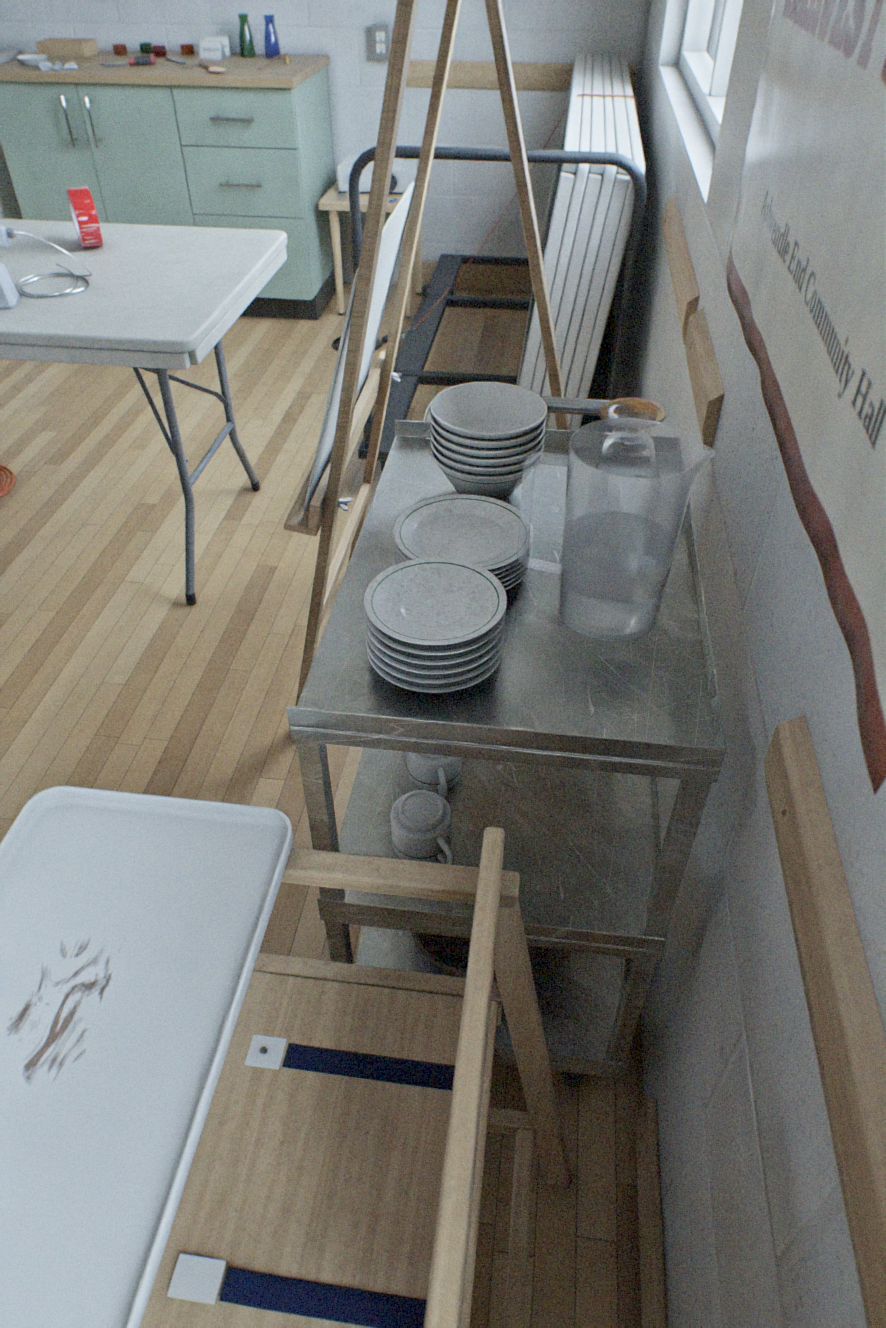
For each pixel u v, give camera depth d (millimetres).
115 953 765
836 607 604
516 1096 1380
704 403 1276
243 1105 869
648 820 1195
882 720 493
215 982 745
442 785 1194
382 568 1071
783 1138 716
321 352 3572
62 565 2453
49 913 795
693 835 904
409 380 2959
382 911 1069
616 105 2602
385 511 1170
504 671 932
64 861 837
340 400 1402
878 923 570
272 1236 785
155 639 2213
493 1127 1178
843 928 608
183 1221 794
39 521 2622
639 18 3396
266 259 2160
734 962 914
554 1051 1287
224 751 1928
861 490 574
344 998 953
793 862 690
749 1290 768
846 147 670
